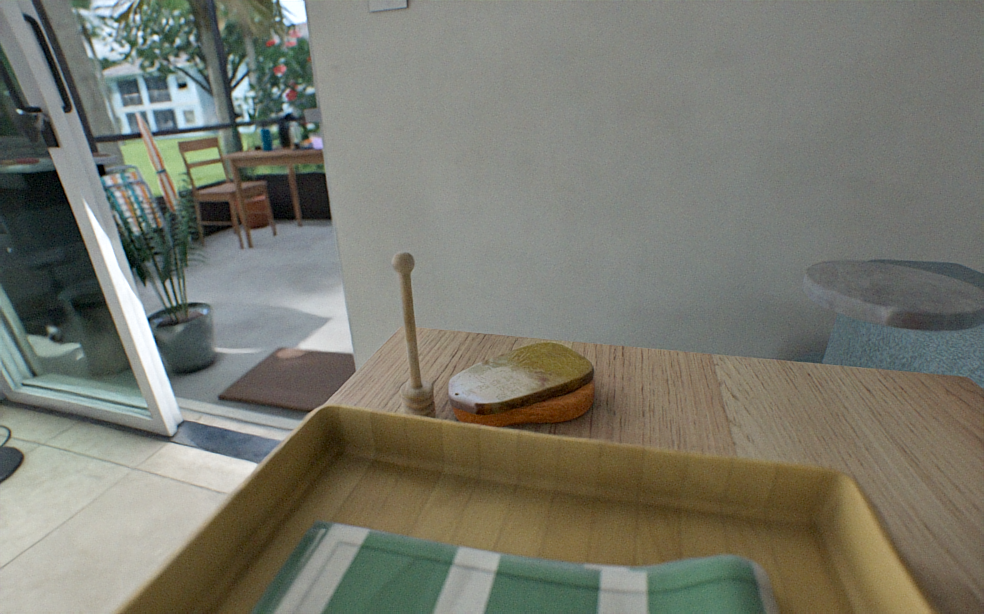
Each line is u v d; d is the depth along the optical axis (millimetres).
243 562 206
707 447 278
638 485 234
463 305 998
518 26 752
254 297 2810
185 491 1369
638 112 760
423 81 830
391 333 1077
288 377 1942
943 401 304
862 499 189
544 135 816
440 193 911
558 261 905
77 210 1271
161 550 1173
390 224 966
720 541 209
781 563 196
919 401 306
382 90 856
